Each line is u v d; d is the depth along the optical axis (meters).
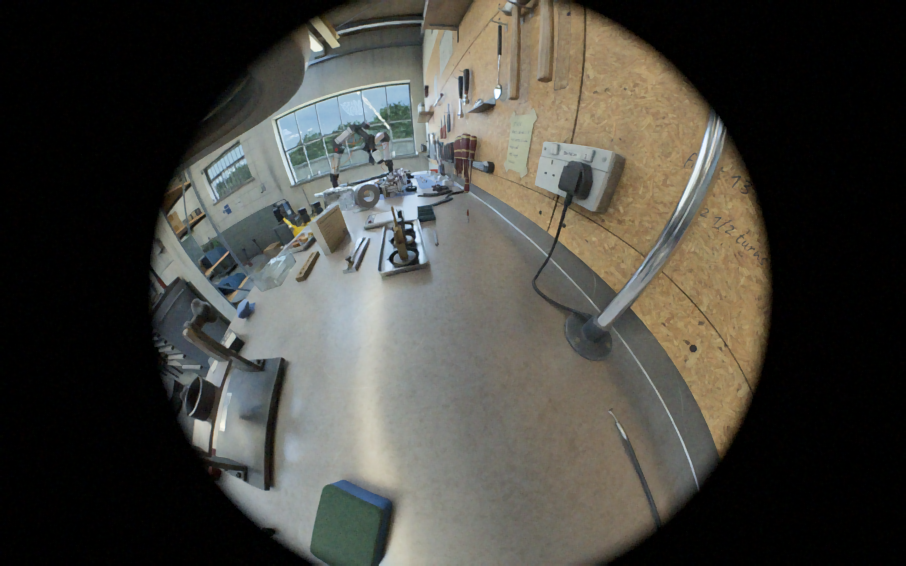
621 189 0.156
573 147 0.173
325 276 0.327
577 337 0.215
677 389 0.108
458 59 0.398
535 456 0.122
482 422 0.152
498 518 0.079
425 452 0.129
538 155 0.285
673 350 0.117
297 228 1.882
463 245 0.402
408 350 0.214
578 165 0.161
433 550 0.053
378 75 1.226
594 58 0.073
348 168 2.115
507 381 0.184
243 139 0.907
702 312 0.084
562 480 0.099
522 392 0.174
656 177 0.104
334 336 0.222
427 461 0.123
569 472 0.103
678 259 0.107
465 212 0.572
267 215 2.003
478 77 0.348
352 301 0.274
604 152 0.134
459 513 0.085
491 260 0.358
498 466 0.119
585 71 0.101
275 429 0.111
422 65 1.267
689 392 0.090
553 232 0.318
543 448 0.127
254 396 0.122
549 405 0.160
